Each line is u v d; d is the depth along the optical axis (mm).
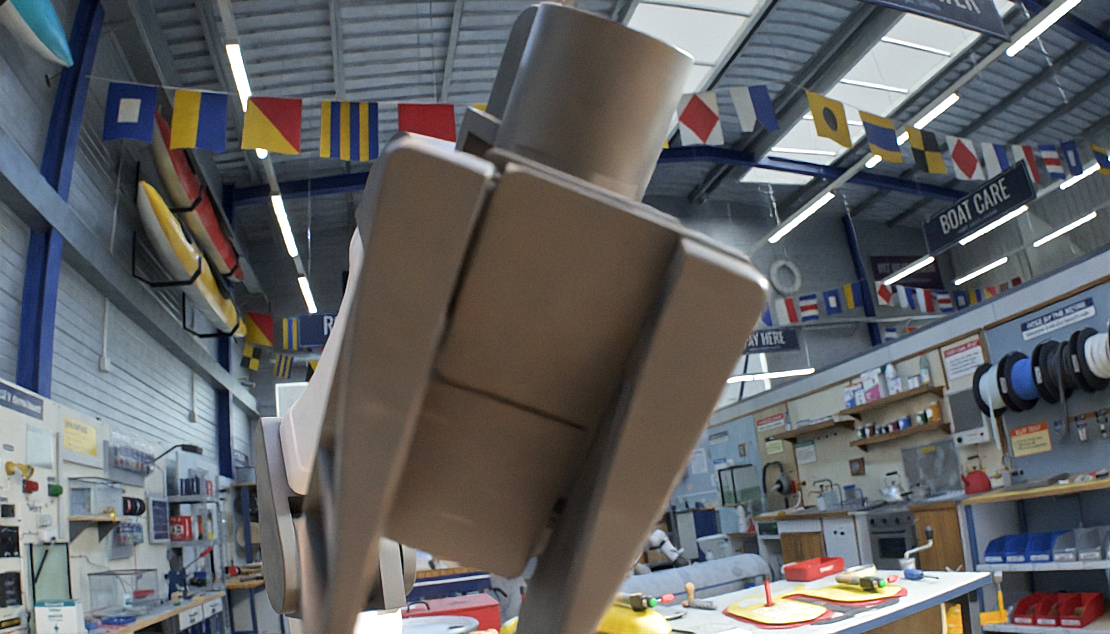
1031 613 3079
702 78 8696
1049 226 11592
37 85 3214
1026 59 8348
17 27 2249
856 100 9535
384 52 7015
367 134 4045
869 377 4891
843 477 5456
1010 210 5023
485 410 156
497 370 152
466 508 166
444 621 2719
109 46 4326
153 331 5348
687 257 130
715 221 12945
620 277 144
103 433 3633
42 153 3358
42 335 3134
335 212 10477
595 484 129
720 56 8186
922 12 2502
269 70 6794
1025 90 8942
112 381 4494
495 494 164
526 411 156
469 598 3220
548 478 163
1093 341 2888
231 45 3952
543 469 162
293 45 6474
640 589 3283
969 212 5489
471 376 153
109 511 3155
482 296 146
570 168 208
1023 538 3281
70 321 3799
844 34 8030
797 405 6110
